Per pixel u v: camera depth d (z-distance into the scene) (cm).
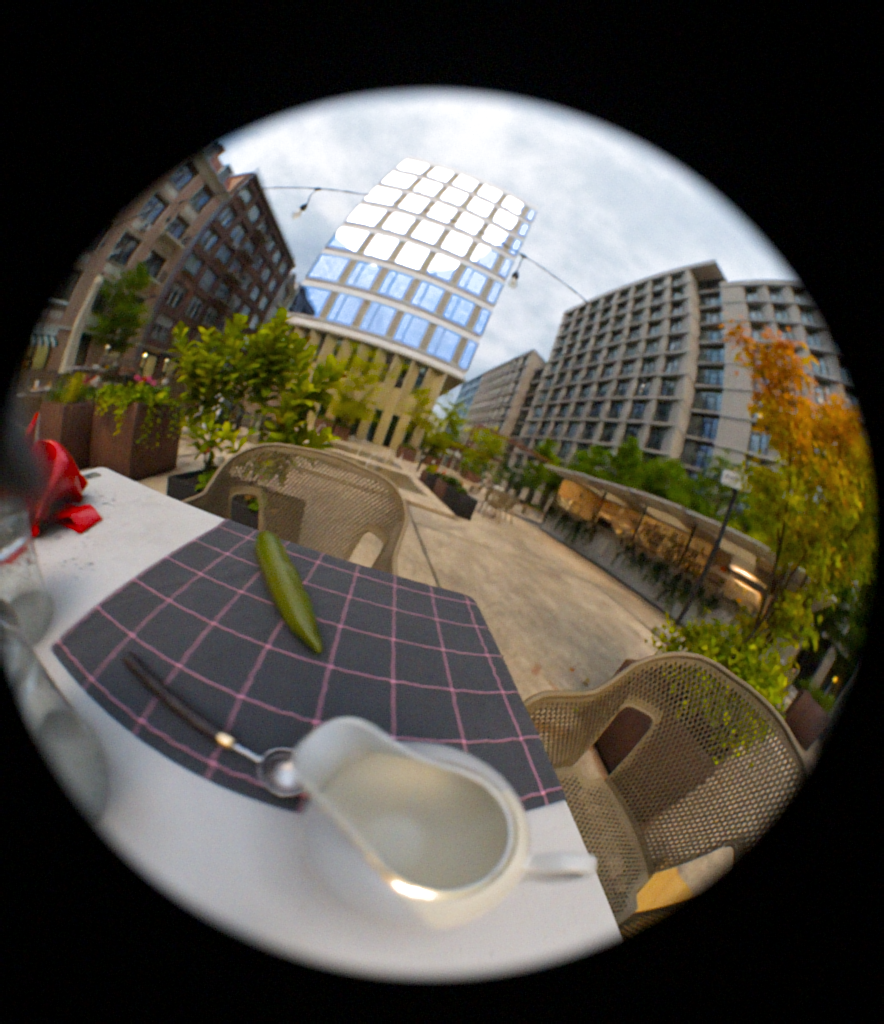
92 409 83.6
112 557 13.4
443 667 23.3
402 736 14.8
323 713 14.2
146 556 17.0
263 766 8.4
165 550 19.5
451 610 34.1
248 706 11.9
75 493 11.8
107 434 102.8
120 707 5.5
